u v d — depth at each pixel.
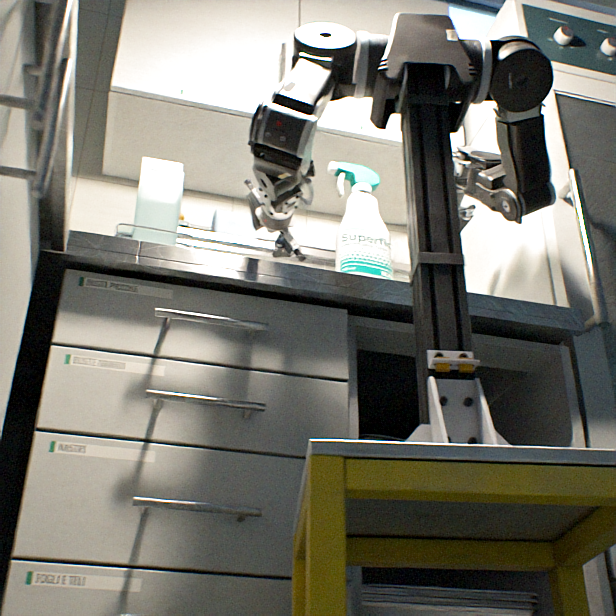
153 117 1.900
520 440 1.513
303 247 1.867
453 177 1.153
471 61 1.257
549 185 1.396
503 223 1.779
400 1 2.224
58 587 1.012
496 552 1.031
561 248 1.548
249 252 1.822
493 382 1.600
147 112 1.887
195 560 1.070
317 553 0.737
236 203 2.148
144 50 1.893
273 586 1.080
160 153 2.009
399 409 1.722
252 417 1.190
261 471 1.153
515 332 1.423
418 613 1.144
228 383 1.207
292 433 1.194
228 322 1.208
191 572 1.132
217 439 1.160
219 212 1.935
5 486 1.649
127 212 2.046
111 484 1.091
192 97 1.860
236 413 1.187
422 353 1.030
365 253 1.376
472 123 2.026
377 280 1.326
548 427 1.425
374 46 1.252
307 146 1.120
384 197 2.146
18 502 1.640
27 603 0.994
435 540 1.035
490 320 1.358
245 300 1.285
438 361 0.978
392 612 1.136
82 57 2.258
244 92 1.909
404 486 0.775
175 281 1.295
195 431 1.157
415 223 1.116
